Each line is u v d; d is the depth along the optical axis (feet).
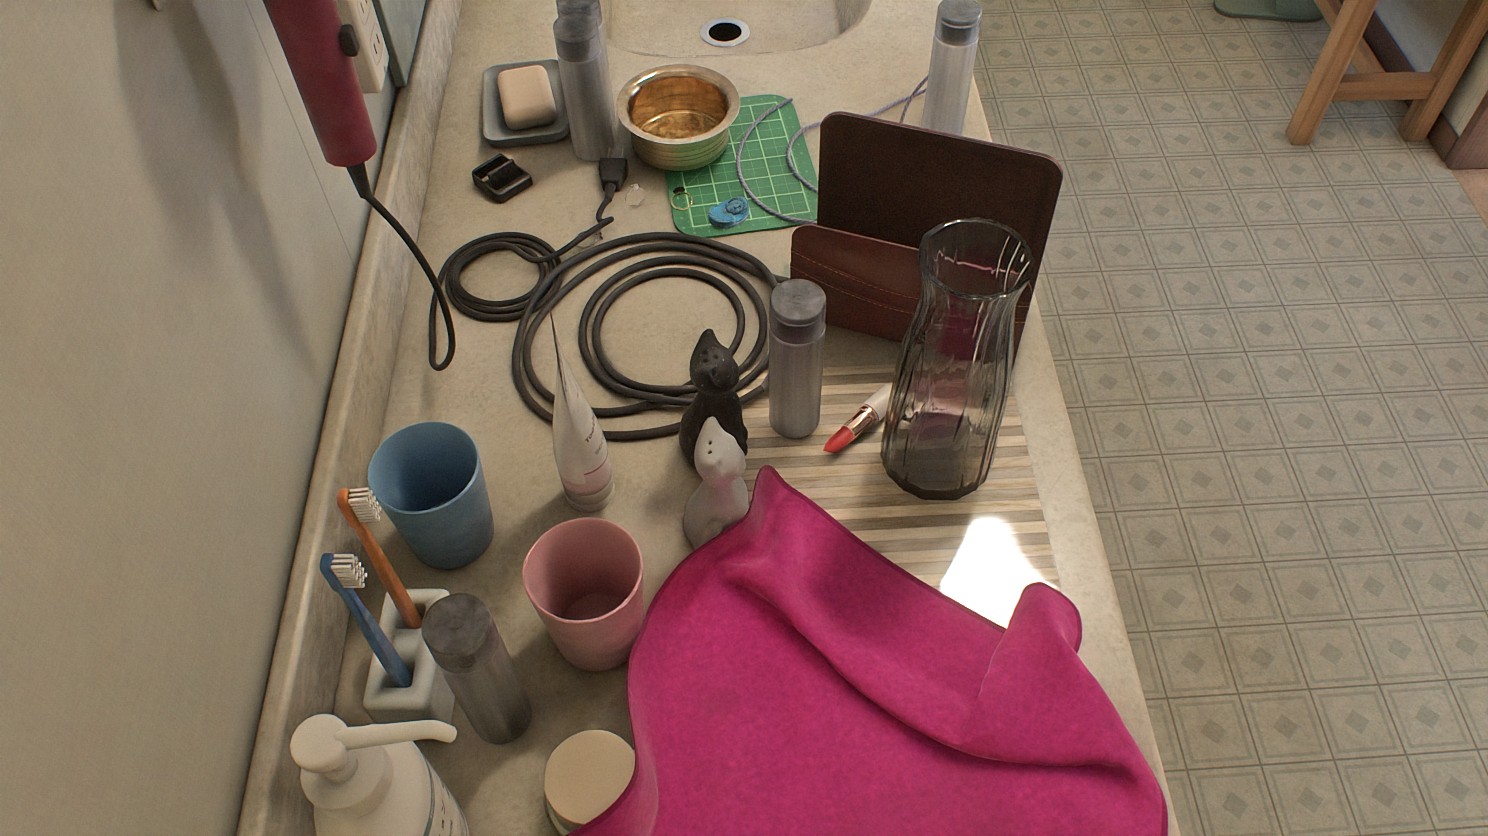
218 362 1.971
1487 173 6.996
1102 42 7.861
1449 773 4.719
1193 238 6.677
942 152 2.619
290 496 2.271
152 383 1.735
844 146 2.710
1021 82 7.598
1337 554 5.373
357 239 2.772
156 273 1.762
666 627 2.382
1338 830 4.589
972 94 3.477
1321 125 7.293
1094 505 5.566
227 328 2.013
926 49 3.620
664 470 2.650
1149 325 6.269
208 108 1.970
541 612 2.126
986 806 2.155
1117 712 2.220
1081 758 2.169
